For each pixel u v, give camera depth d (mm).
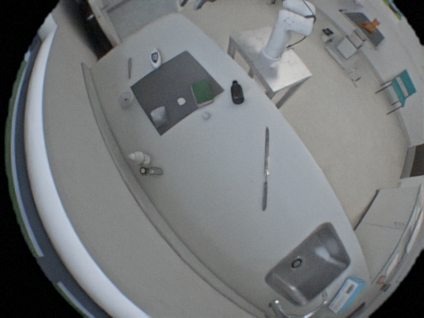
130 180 494
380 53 1573
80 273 129
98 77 604
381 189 1469
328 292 511
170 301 228
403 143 1835
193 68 640
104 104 585
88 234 189
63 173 209
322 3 1864
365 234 1169
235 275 517
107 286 135
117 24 1701
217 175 580
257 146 610
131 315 125
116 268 191
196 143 593
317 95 1714
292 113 1635
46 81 194
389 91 1854
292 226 569
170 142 585
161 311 179
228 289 480
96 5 450
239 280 513
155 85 613
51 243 126
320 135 1627
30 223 86
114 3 1625
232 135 609
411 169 1456
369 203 1554
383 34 1220
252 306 470
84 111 429
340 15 1766
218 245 536
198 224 545
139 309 133
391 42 1163
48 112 212
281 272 674
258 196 579
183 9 1795
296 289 641
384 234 905
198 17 1788
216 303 352
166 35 669
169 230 507
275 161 606
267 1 1918
